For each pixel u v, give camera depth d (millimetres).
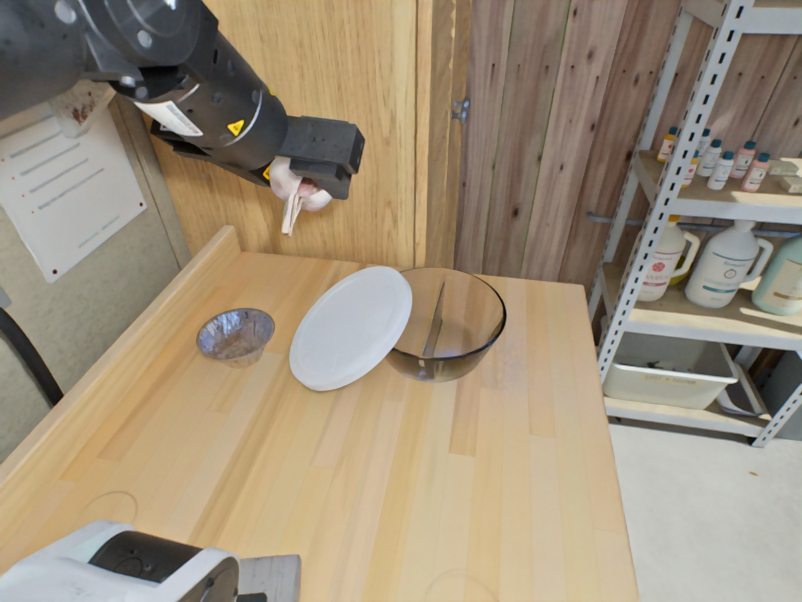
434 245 957
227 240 781
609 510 465
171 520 461
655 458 1541
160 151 753
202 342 602
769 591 1238
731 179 1171
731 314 1357
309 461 509
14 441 575
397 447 522
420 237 767
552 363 616
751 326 1317
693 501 1427
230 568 291
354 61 614
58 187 589
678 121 1311
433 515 462
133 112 706
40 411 606
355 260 819
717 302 1357
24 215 549
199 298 720
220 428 543
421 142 667
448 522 457
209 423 548
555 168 1457
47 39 151
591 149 1402
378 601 405
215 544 443
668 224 1275
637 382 1528
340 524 456
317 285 750
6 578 241
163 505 473
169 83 223
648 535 1351
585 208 1520
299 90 651
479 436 532
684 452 1557
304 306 710
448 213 1205
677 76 1244
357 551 437
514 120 1388
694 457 1542
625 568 424
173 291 660
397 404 567
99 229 659
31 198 555
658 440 1593
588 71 1275
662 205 1113
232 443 527
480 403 567
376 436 533
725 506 1415
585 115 1345
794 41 1153
